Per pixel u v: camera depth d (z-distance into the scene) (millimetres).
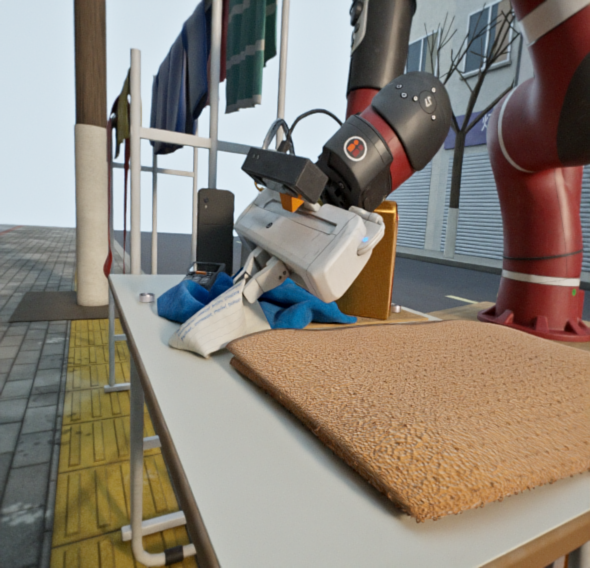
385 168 422
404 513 199
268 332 389
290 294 518
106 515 1051
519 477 209
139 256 901
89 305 3142
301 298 518
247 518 188
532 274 758
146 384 328
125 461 1286
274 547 172
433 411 255
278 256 417
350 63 634
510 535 190
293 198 425
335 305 523
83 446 1347
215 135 939
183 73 1118
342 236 377
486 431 244
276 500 201
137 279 777
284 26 981
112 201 1642
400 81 465
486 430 245
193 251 1826
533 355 397
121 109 1001
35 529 990
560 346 432
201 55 955
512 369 354
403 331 443
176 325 490
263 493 205
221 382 336
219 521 184
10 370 1894
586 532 209
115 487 1164
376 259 581
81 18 2888
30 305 3018
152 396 305
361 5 622
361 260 387
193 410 285
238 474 219
